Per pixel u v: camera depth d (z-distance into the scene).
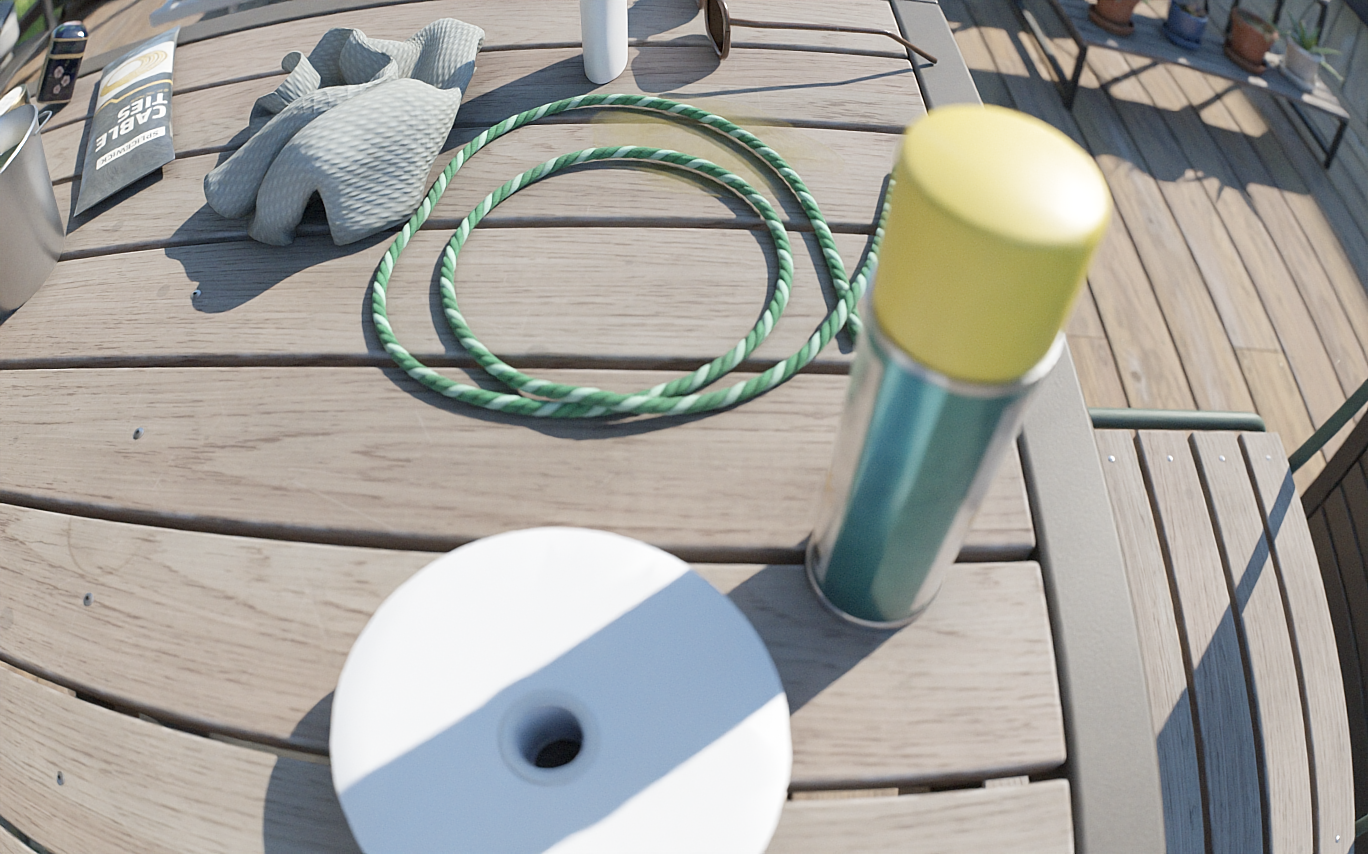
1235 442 0.736
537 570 0.286
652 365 0.395
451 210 0.448
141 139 0.481
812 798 0.970
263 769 0.272
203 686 0.288
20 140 0.403
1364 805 0.748
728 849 0.233
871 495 0.257
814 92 0.520
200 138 0.503
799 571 0.331
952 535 0.268
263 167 0.415
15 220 0.372
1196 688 0.592
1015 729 0.293
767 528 0.342
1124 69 2.002
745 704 0.261
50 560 0.312
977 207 0.175
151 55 0.555
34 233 0.397
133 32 2.218
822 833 0.272
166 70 0.542
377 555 0.329
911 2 0.606
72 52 0.533
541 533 0.293
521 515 0.342
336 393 0.375
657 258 0.428
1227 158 1.800
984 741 0.291
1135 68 2.017
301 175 0.392
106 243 0.442
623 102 0.499
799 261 0.429
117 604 0.304
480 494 0.347
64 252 0.441
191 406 0.369
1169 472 0.715
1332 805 0.508
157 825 0.249
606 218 0.446
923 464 0.234
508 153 0.477
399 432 0.364
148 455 0.351
